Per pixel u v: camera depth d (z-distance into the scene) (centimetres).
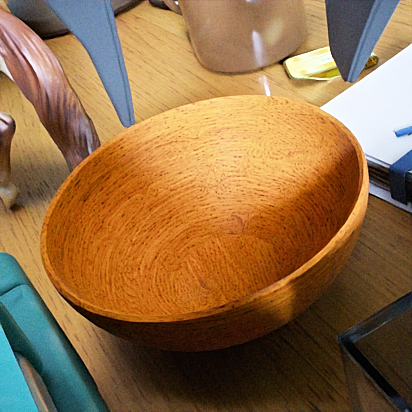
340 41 15.4
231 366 22.5
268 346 22.7
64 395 13.9
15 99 45.3
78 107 27.8
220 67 39.1
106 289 23.6
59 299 27.7
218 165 27.4
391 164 25.9
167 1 43.1
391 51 36.3
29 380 12.4
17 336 13.0
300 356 22.0
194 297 24.4
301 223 24.9
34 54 26.4
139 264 25.6
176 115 26.8
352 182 22.0
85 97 42.4
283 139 25.8
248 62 38.2
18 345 13.1
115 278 24.4
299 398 20.8
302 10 38.6
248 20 36.4
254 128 26.5
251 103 25.9
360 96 30.4
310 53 37.1
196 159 27.5
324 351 21.9
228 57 38.2
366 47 14.6
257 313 17.9
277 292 17.7
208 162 27.4
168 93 39.7
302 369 21.6
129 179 26.8
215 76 39.7
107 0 11.5
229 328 18.1
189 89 39.3
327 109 30.3
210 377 22.4
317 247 23.3
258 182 26.8
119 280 24.5
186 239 26.8
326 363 21.5
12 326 12.8
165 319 17.8
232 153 27.2
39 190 35.0
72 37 51.7
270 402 21.0
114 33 12.2
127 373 23.5
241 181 27.1
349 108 29.8
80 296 21.4
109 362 24.2
